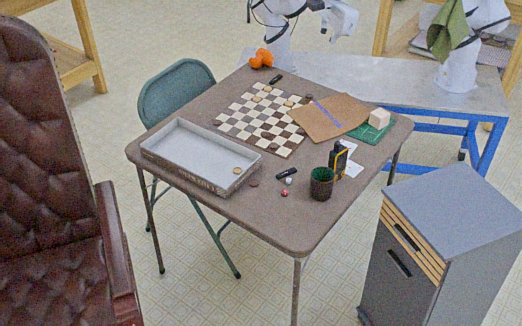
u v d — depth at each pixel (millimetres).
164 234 2379
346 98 1934
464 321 1723
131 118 3075
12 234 1651
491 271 1541
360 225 2404
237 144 1675
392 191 1553
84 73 3076
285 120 1839
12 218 1639
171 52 3673
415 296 1584
